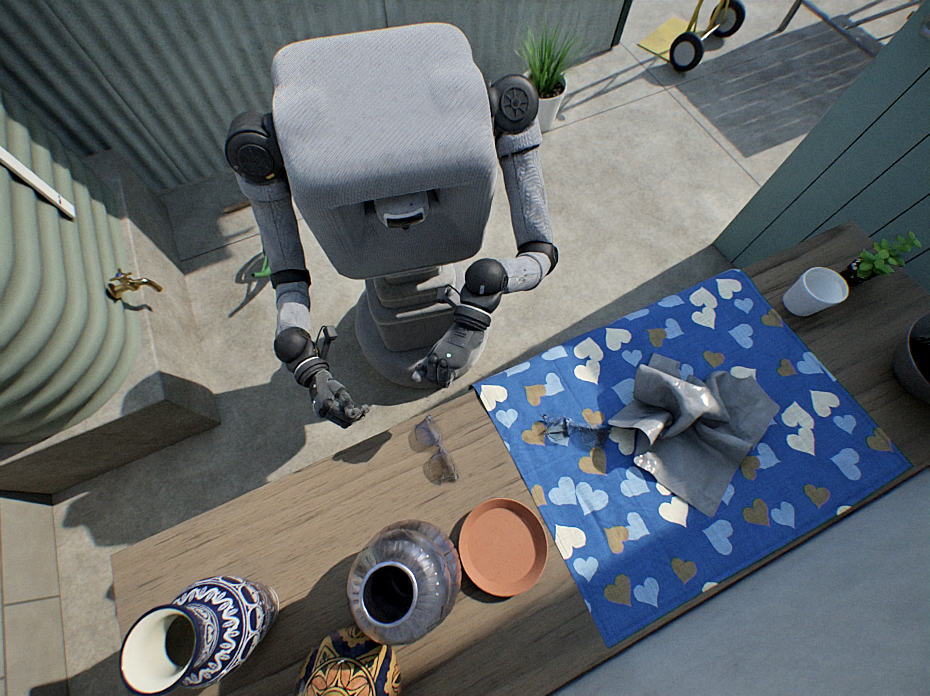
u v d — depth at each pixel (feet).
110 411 4.468
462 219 3.111
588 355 2.972
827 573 2.098
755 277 3.231
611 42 8.415
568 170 7.310
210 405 5.503
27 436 4.294
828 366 2.946
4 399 3.695
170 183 7.005
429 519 2.573
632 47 8.589
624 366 2.947
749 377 2.901
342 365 5.924
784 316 3.100
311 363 2.552
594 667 2.344
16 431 4.102
